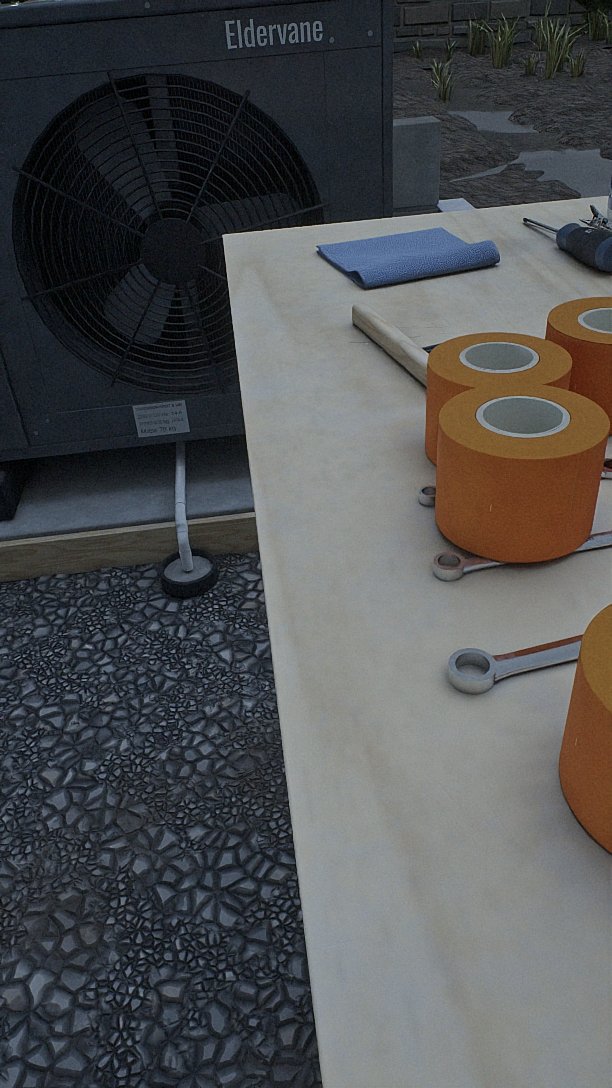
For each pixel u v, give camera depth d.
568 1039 0.233
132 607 1.635
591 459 0.381
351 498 0.475
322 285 0.795
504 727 0.327
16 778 1.300
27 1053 0.963
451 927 0.262
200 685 1.447
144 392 1.651
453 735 0.326
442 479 0.415
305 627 0.385
